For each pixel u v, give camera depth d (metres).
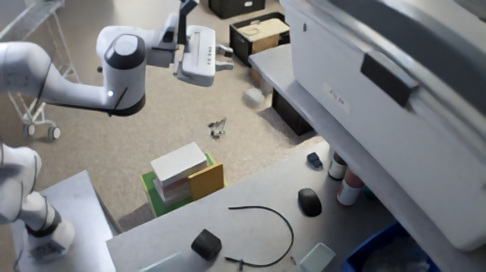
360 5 0.307
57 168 2.332
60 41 3.578
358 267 0.918
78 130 2.603
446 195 0.420
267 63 0.750
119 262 0.916
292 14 0.573
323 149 1.229
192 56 0.750
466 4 0.675
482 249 0.443
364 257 0.939
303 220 1.032
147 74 3.103
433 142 0.401
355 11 0.316
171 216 1.031
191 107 2.800
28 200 0.889
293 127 2.634
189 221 1.022
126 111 0.724
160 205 1.833
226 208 1.058
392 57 0.434
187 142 2.541
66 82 0.691
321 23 0.510
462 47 0.236
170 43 0.717
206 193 1.854
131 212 2.120
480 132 0.342
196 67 0.724
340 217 1.039
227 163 2.416
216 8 3.860
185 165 1.722
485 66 0.220
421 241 0.467
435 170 0.424
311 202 1.052
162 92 2.926
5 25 4.020
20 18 2.190
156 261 0.927
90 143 2.511
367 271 0.898
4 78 0.558
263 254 0.954
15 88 0.583
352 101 0.544
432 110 0.379
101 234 1.097
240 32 3.028
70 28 3.786
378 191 0.529
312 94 0.661
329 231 1.006
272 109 2.801
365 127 0.543
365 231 1.003
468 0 0.666
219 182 1.846
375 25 0.301
